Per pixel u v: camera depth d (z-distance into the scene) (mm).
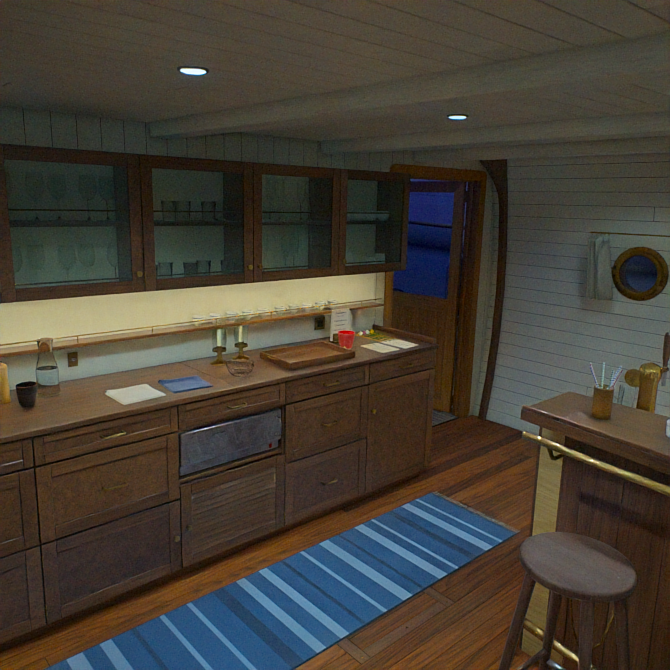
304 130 3176
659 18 1174
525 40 1341
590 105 2186
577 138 2606
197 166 2907
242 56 1555
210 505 2947
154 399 2707
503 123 2717
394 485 3962
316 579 2963
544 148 3557
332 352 3583
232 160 3353
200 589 2878
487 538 3365
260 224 3197
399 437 3812
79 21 1285
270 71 1728
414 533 3395
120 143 2939
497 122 2688
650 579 2062
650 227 4143
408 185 3888
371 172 3658
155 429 2673
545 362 4857
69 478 2464
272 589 2880
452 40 1353
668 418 2154
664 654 2051
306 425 3272
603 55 1361
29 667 2392
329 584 2927
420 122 2753
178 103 2370
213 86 1986
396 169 4188
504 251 4998
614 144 3262
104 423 2515
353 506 3688
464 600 2847
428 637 2601
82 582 2579
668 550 2002
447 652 2518
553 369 4807
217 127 2562
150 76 1850
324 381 3305
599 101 2099
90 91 2155
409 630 2639
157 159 2772
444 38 1338
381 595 2856
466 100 1705
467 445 4661
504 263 5026
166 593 2844
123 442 2584
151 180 2769
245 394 2962
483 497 3844
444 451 4537
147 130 3015
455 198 4977
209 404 2835
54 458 2404
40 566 2442
